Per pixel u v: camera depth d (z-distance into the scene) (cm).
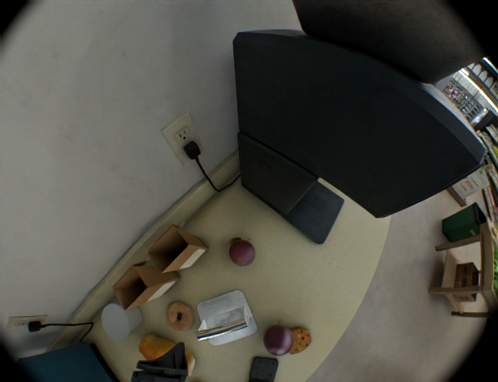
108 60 10.0
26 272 9.2
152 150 23.5
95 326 26.7
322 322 28.4
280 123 19.0
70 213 15.5
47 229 12.4
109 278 27.9
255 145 27.3
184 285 35.9
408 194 11.0
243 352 26.3
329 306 30.4
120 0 5.8
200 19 13.6
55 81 6.7
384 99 8.0
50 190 11.5
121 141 17.9
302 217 41.0
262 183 37.2
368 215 42.0
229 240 41.9
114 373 18.8
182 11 11.3
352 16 6.3
